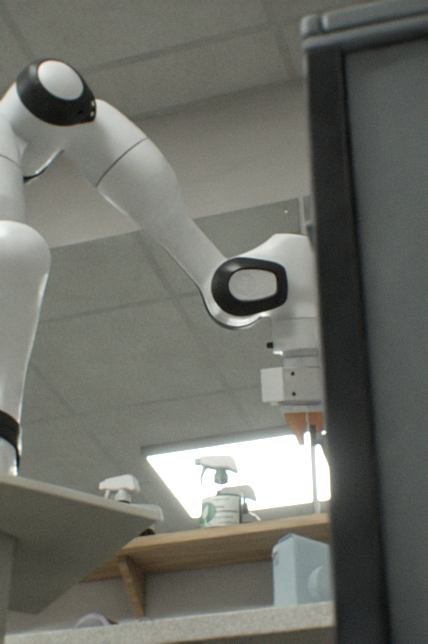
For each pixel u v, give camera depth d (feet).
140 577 7.743
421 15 2.204
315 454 7.943
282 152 9.483
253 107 9.854
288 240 5.789
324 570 5.678
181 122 10.035
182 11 9.226
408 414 1.784
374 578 1.637
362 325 1.874
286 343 5.757
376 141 2.089
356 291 1.904
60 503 4.166
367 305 1.909
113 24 9.343
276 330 5.811
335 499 1.717
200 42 9.483
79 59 9.655
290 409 5.737
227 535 7.319
